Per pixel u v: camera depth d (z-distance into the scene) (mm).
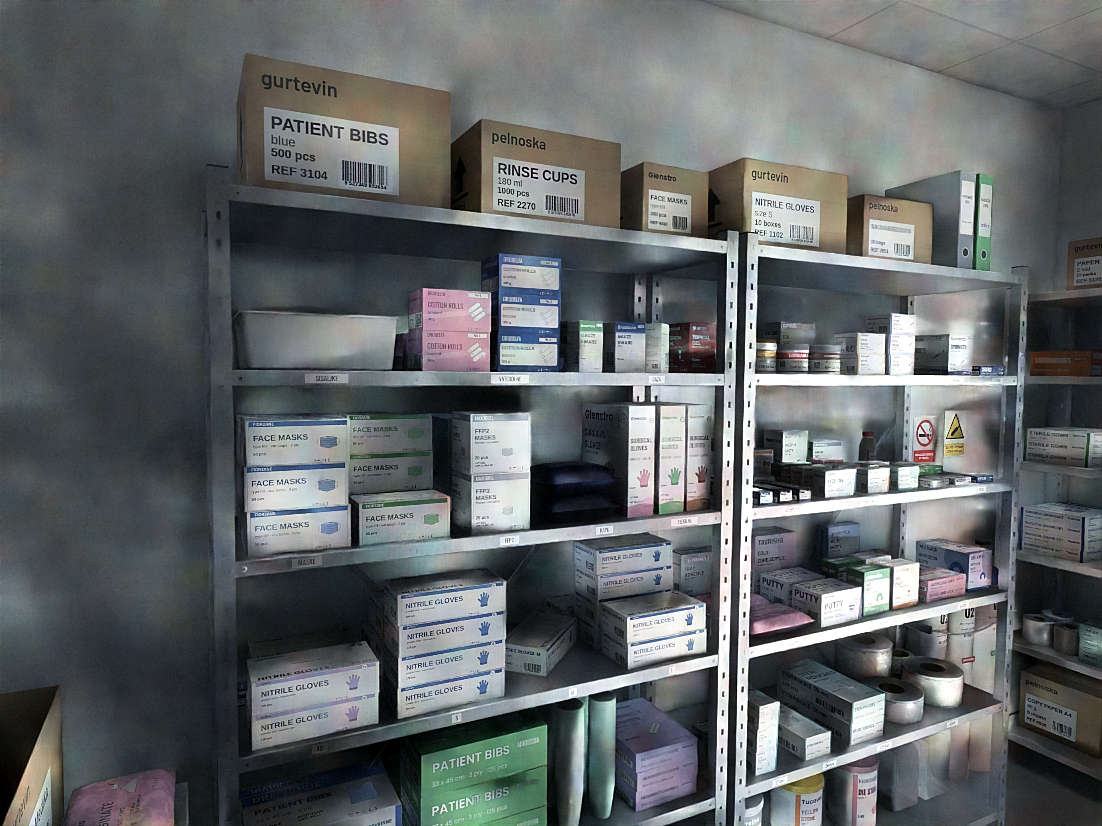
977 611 2911
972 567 2388
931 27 2439
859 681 2275
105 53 1572
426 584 1553
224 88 1681
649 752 1810
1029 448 2940
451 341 1507
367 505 1441
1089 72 2790
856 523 2611
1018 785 2845
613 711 1759
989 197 2334
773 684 2582
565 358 1953
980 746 2929
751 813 2090
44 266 1543
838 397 2654
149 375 1643
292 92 1377
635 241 1665
